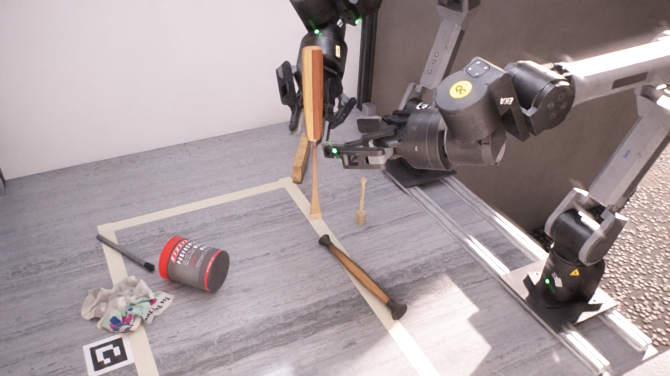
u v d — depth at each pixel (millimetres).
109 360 821
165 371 809
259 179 1223
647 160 792
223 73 1290
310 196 1177
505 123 638
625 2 2008
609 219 809
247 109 1371
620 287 2265
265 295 939
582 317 886
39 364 811
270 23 1278
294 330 879
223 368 816
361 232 1084
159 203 1140
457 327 895
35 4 1039
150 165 1255
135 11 1128
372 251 1039
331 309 918
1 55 1059
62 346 839
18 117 1133
